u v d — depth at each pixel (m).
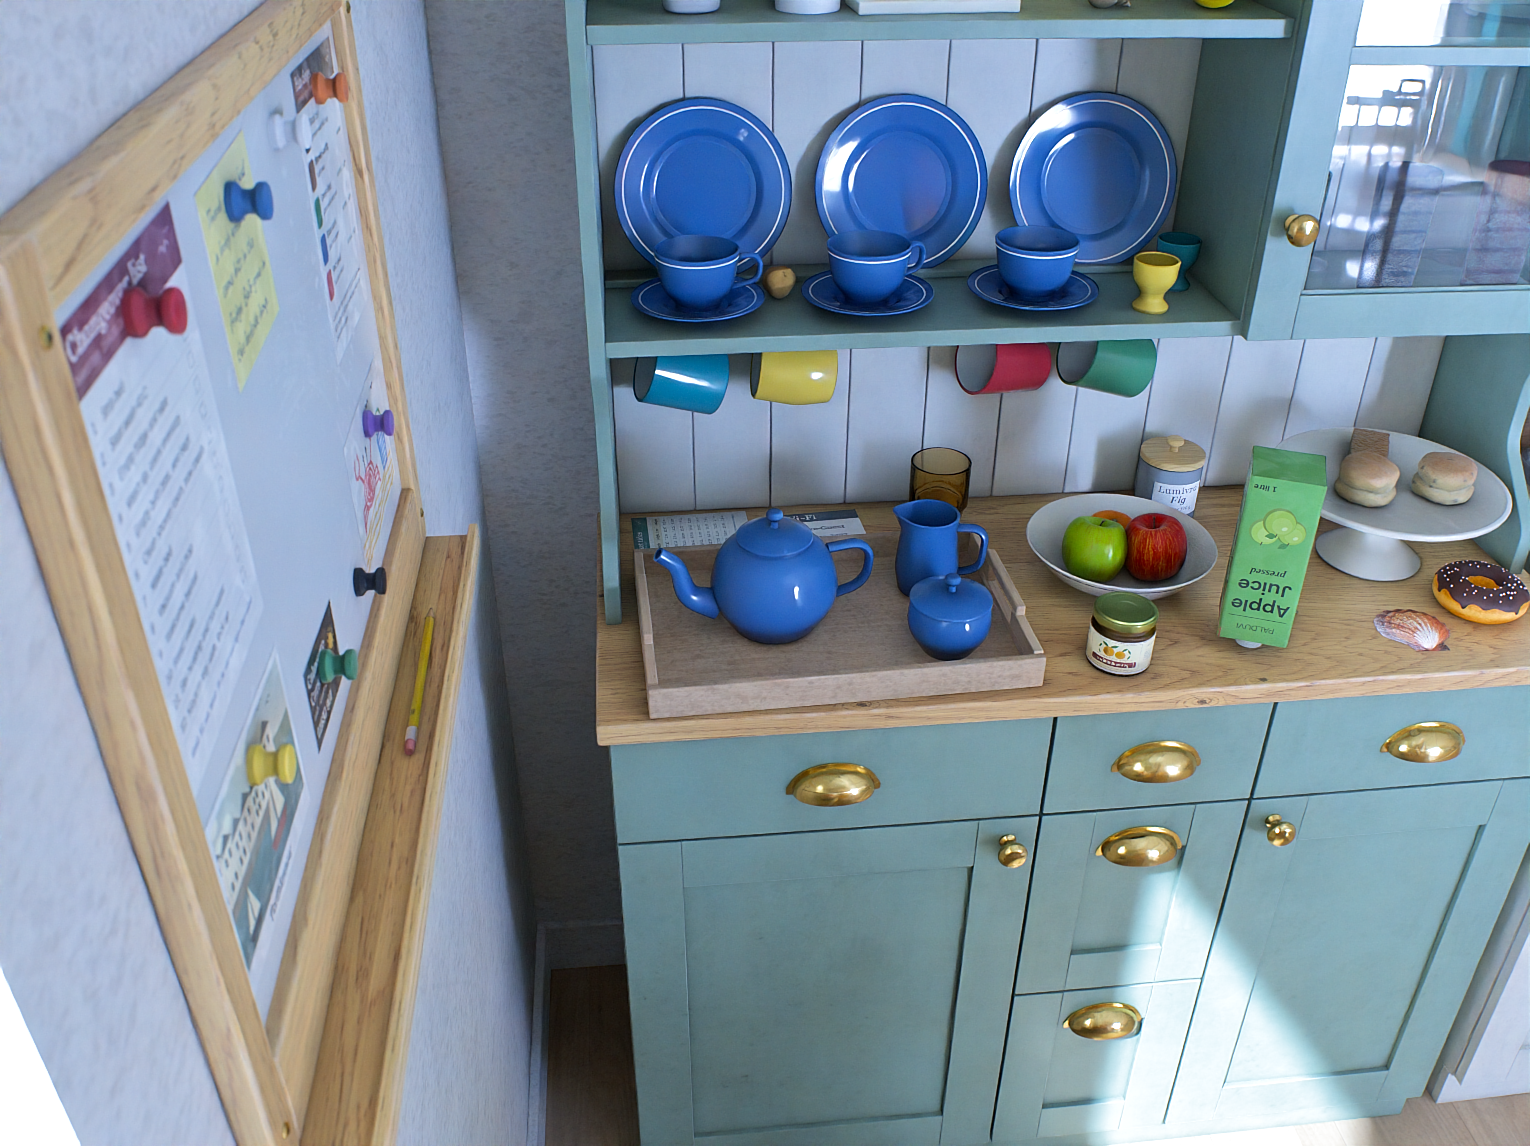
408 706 0.955
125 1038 0.498
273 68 0.713
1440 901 1.696
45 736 0.447
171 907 0.531
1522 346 1.585
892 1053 1.738
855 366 1.673
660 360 1.546
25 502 0.432
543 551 1.801
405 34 1.284
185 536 0.569
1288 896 1.659
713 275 1.401
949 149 1.524
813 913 1.585
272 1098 0.615
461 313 1.614
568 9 1.213
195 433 0.589
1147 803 1.536
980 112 1.521
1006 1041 1.742
